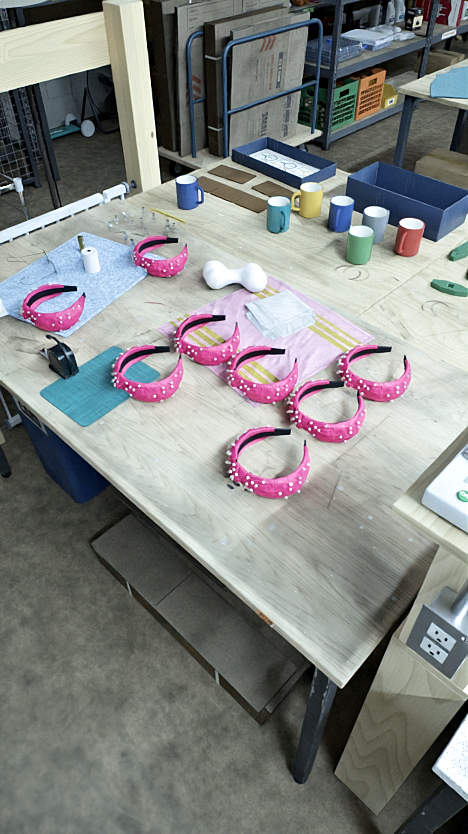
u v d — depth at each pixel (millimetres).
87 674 1636
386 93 4717
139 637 1710
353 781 1387
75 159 4185
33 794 1433
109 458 1145
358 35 4327
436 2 4359
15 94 3428
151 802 1421
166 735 1525
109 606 1779
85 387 1288
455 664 727
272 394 1221
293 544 1006
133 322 1459
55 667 1650
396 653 913
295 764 1369
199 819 1396
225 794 1432
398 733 1064
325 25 5629
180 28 3186
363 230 1713
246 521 1039
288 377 1231
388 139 4431
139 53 1858
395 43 4404
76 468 1906
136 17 1791
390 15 6280
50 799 1426
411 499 727
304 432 1192
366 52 4232
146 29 4508
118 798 1427
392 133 4517
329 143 4266
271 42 3340
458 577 706
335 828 1382
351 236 1670
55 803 1420
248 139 3642
